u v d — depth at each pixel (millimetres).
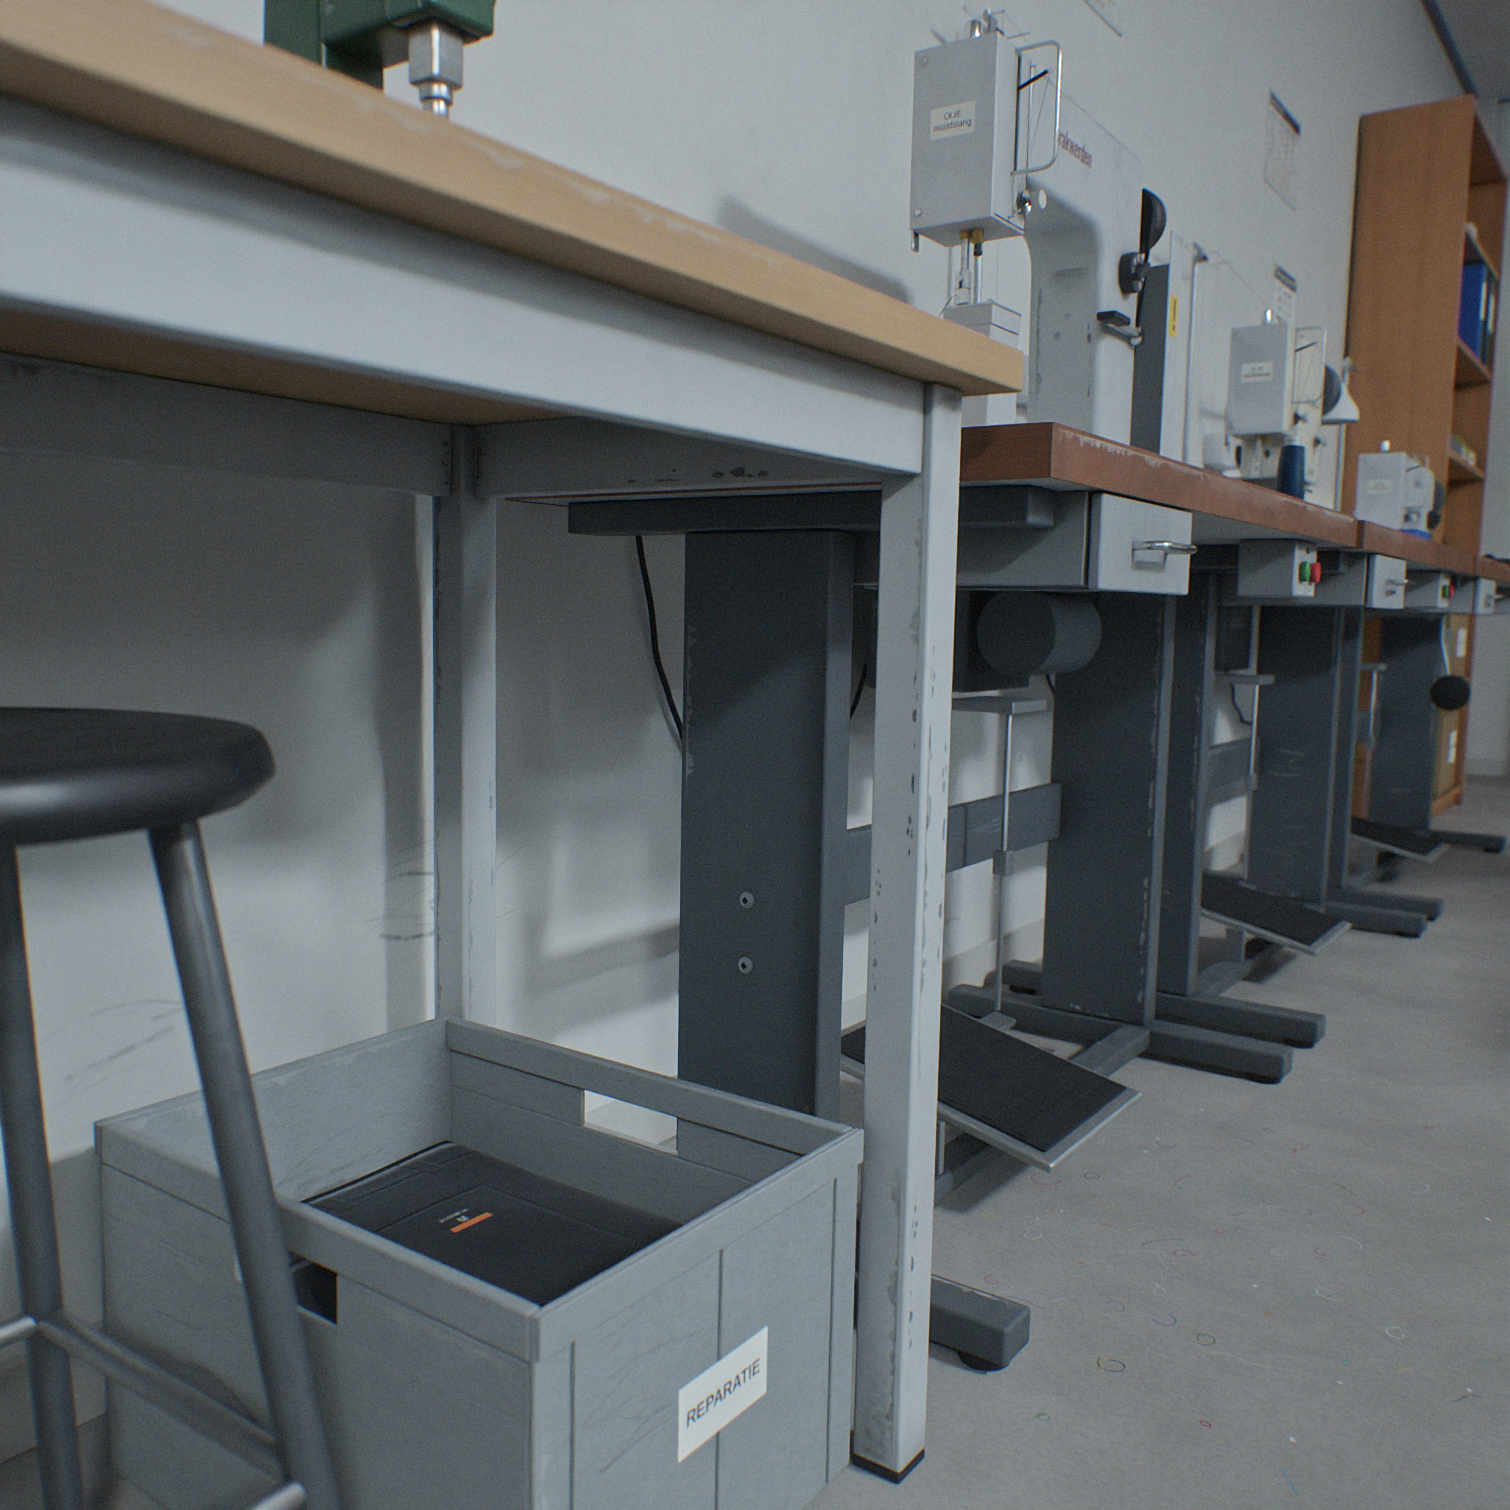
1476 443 4527
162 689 1031
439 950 1203
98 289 436
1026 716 2345
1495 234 4450
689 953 1256
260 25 1055
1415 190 3867
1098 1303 1222
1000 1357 1092
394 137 480
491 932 1211
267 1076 1029
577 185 557
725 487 1017
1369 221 3942
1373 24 4002
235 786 565
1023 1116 1413
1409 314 3899
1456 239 3816
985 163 1341
